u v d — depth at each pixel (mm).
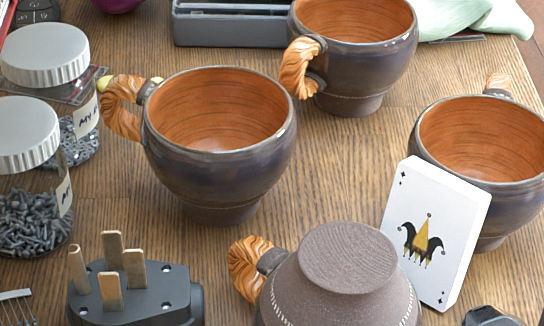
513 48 900
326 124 776
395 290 544
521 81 859
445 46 889
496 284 661
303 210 695
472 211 592
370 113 793
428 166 613
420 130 669
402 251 631
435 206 606
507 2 960
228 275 638
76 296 562
